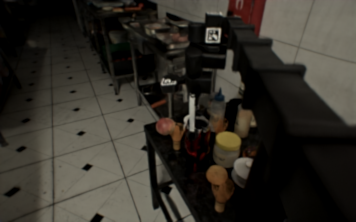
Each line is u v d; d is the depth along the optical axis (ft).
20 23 18.674
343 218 0.291
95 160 5.522
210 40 1.579
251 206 1.809
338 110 2.934
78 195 4.668
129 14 7.148
